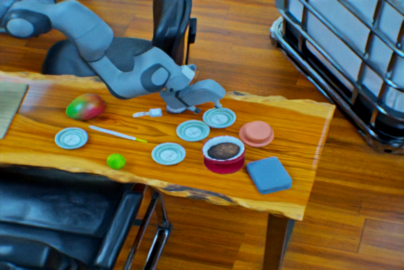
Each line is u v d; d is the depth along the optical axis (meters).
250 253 2.872
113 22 3.754
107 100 2.452
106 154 2.307
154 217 2.995
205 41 3.640
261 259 2.854
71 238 2.393
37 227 2.427
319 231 2.924
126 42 3.042
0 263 1.872
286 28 3.408
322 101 3.362
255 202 2.173
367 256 2.844
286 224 2.278
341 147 3.189
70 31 2.009
